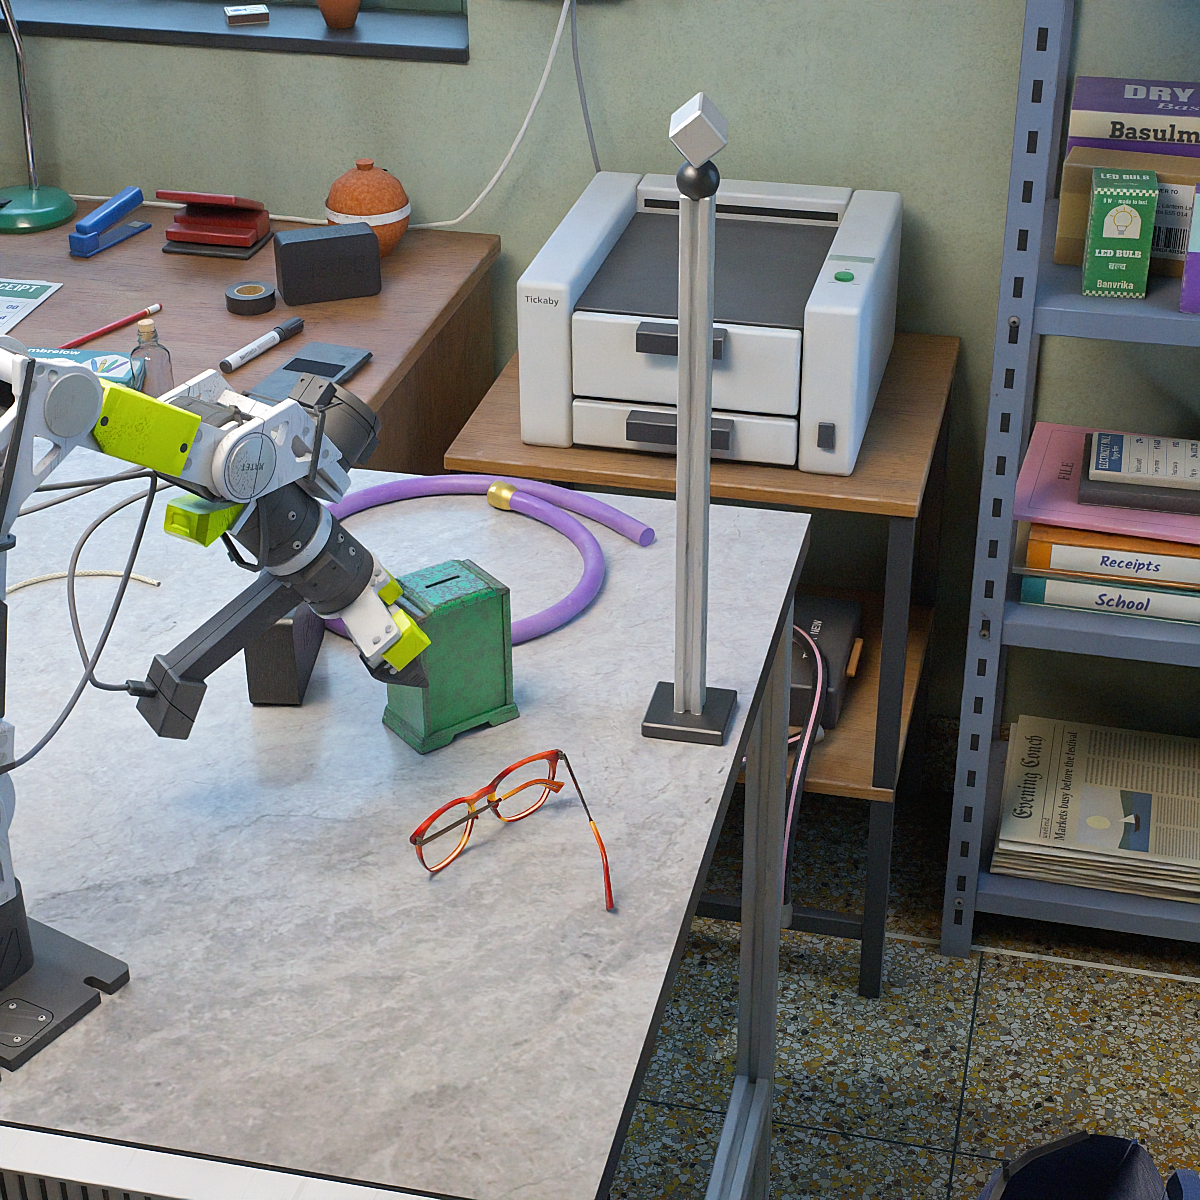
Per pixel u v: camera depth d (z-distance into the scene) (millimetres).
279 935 1362
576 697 1600
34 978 1315
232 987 1320
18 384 1173
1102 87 2340
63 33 2670
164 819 1471
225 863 1428
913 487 2237
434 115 2617
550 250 2309
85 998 1298
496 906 1386
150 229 2630
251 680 1578
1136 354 2552
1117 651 2356
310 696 1604
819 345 2189
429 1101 1232
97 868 1425
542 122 2588
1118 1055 2456
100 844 1448
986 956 2608
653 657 1648
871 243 2318
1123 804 2609
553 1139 1205
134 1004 1307
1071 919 2544
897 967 2592
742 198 2460
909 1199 2268
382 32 2617
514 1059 1262
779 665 1879
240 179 2722
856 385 2205
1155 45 2375
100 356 2244
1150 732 2744
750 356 2211
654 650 1656
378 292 2439
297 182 2705
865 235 2339
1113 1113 2376
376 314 2393
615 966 1333
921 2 2412
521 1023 1289
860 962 2523
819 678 2455
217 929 1368
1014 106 2444
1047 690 2803
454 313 2490
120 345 2324
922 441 2331
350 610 1443
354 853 1436
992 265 2541
